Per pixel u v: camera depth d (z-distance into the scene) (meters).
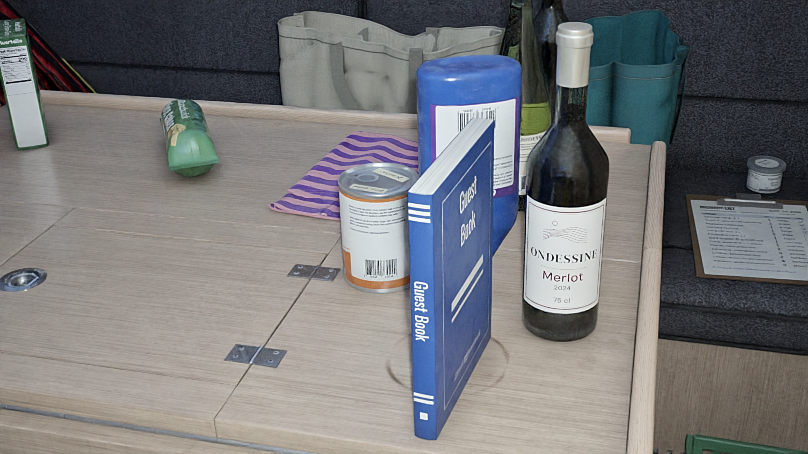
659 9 1.852
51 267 1.076
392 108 1.730
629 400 0.830
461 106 0.872
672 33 1.717
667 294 1.519
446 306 0.761
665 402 1.610
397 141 1.352
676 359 1.568
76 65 2.247
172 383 0.870
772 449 1.491
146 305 0.995
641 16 1.804
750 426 1.588
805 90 1.846
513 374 0.868
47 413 0.870
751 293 1.497
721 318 1.500
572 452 0.770
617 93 1.482
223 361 0.900
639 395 0.800
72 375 0.886
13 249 1.118
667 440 1.643
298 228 1.147
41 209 1.216
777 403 1.556
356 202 0.963
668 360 1.572
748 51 1.840
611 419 0.807
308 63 1.727
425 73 0.871
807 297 1.480
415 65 1.671
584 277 0.878
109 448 0.838
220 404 0.840
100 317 0.976
